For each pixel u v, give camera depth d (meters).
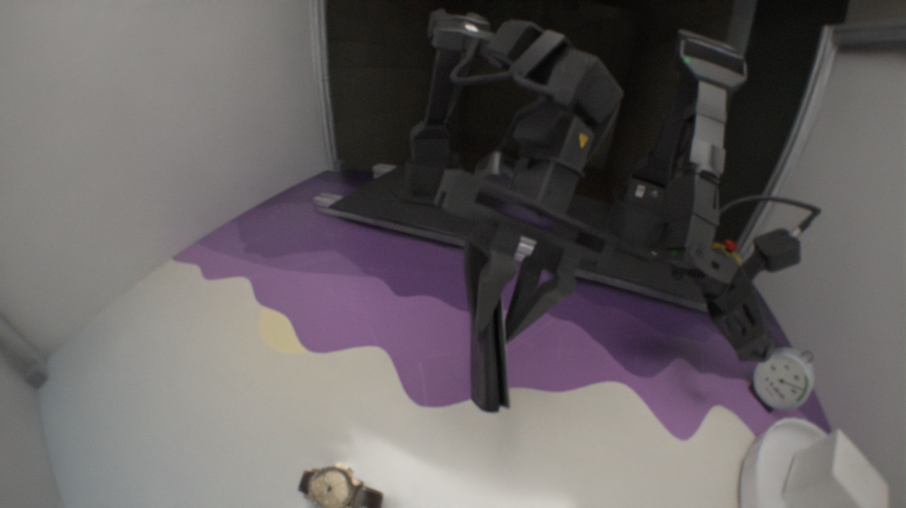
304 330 0.383
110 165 0.293
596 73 0.153
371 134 2.329
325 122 0.841
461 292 0.479
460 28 0.333
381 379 0.336
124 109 0.283
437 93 0.495
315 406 0.293
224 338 0.346
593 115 0.180
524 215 0.734
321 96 0.784
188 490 0.173
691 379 0.344
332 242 0.575
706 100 0.247
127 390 0.230
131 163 0.337
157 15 0.255
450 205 0.159
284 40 0.586
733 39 0.875
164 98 0.358
